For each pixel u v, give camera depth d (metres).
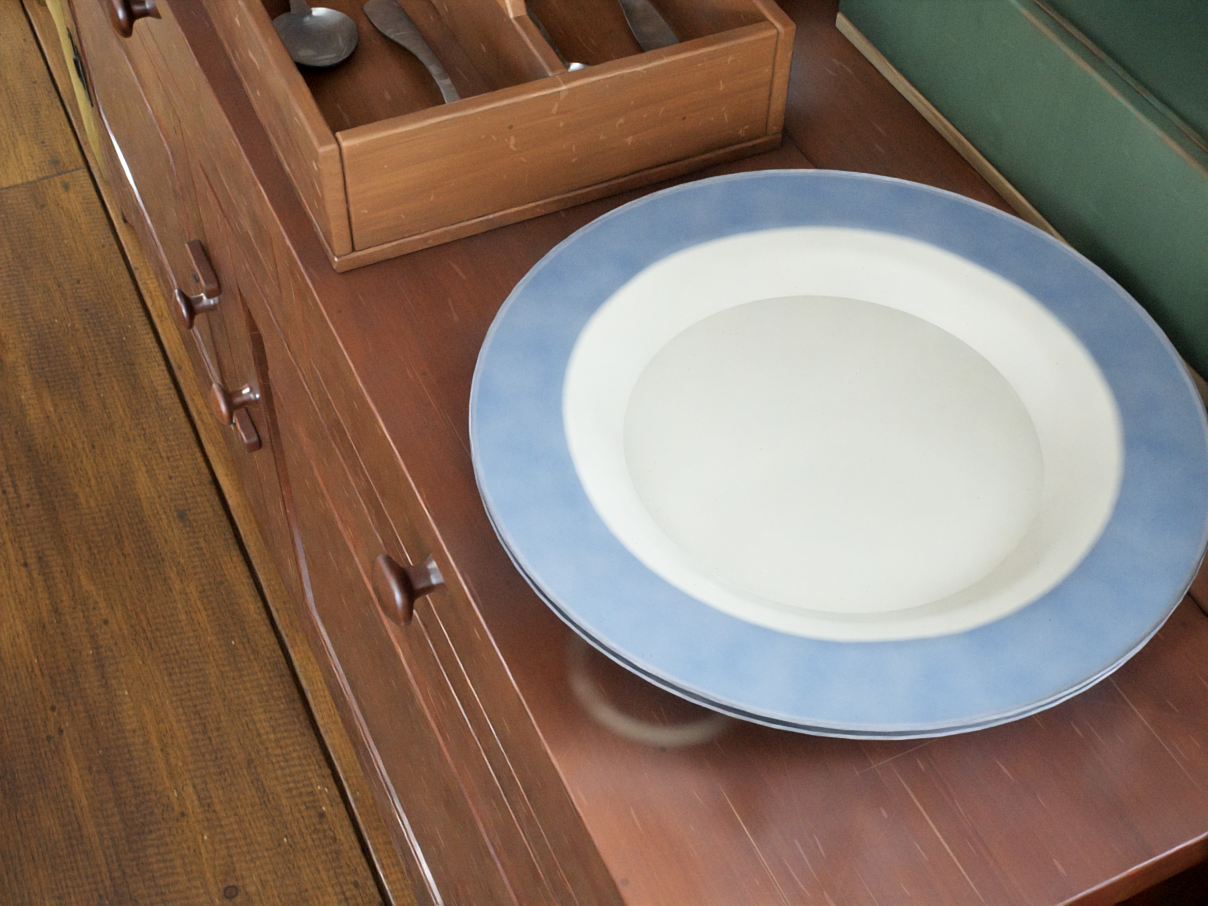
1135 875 0.484
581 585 0.511
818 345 0.608
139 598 1.592
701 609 0.506
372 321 0.633
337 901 1.382
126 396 1.773
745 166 0.700
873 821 0.491
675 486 0.561
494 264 0.656
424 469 0.583
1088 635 0.500
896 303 0.621
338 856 1.410
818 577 0.535
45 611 1.581
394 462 0.594
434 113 0.617
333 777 1.463
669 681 0.487
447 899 1.090
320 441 0.941
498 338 0.584
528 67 0.657
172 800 1.445
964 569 0.538
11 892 1.385
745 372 0.598
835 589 0.532
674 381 0.594
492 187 0.652
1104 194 0.622
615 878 0.478
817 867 0.480
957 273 0.615
